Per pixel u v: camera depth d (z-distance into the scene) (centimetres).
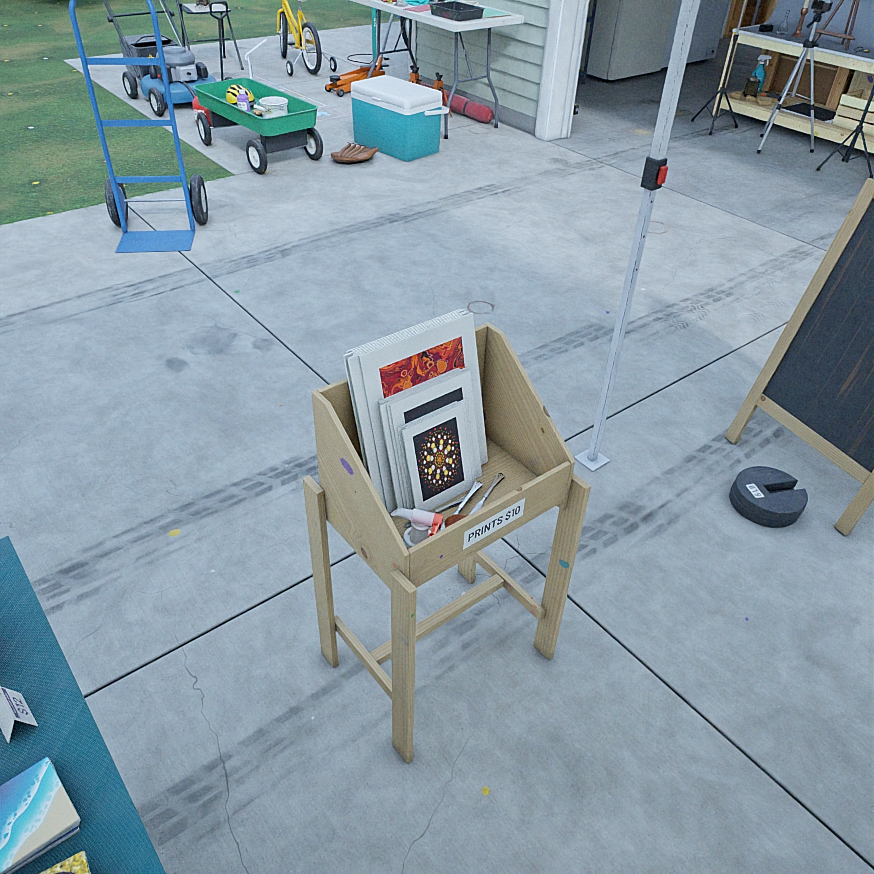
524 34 510.8
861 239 226.2
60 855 87.5
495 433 174.5
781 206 448.9
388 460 152.0
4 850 85.5
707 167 497.8
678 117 584.8
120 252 370.2
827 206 451.6
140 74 577.8
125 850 88.2
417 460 151.3
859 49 509.6
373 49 663.1
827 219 435.9
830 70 568.3
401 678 154.6
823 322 238.1
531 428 162.7
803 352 244.6
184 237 385.6
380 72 610.6
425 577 143.0
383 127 484.9
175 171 457.6
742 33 546.6
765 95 580.1
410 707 159.0
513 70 530.4
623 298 220.2
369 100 482.4
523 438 166.4
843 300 232.1
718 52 769.5
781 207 447.7
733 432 269.0
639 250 209.9
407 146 479.4
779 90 603.4
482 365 167.4
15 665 106.7
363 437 147.0
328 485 151.6
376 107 481.0
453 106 567.9
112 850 88.1
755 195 461.4
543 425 159.0
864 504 229.5
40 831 87.2
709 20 698.7
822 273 236.7
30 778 91.9
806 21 548.6
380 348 142.4
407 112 465.6
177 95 543.1
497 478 165.3
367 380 142.8
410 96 468.1
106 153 361.2
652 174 195.5
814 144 544.2
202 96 476.5
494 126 547.2
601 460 259.6
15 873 85.8
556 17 480.9
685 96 633.3
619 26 623.8
